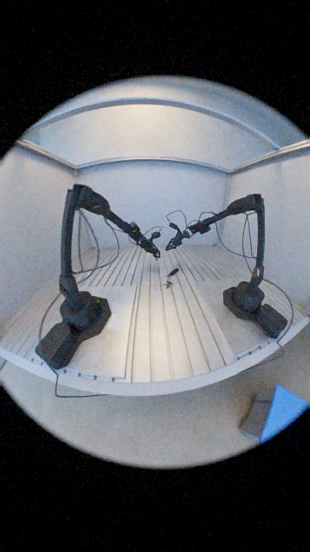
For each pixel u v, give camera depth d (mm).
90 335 244
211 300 403
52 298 370
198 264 746
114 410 393
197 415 385
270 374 512
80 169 573
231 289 449
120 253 900
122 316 329
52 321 258
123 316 330
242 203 250
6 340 133
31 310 280
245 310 328
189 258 819
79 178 620
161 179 763
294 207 310
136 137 525
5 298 202
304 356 492
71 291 213
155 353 241
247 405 364
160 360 224
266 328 248
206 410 408
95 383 153
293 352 591
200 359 222
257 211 232
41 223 405
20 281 292
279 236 451
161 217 972
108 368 183
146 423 343
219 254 941
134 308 380
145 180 753
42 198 365
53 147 377
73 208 186
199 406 442
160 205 903
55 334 185
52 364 133
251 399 394
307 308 264
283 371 481
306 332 715
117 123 411
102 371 173
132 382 177
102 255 864
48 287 435
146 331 300
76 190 172
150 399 502
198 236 1128
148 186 788
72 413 281
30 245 350
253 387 472
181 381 179
